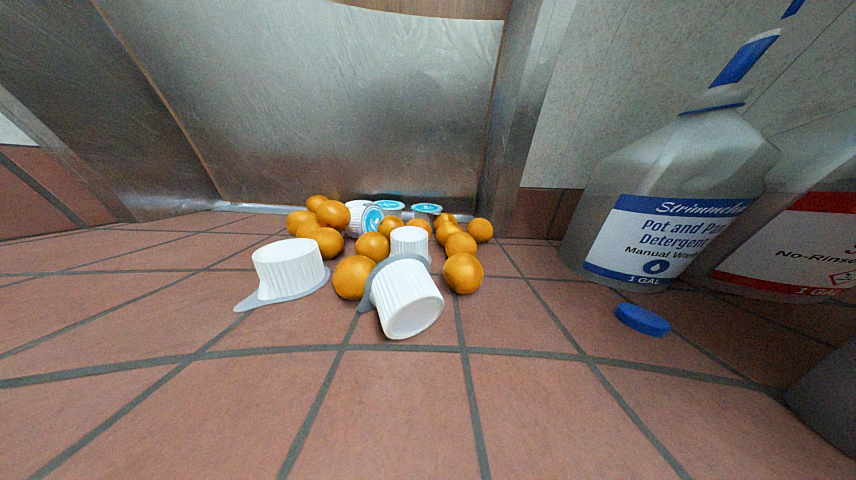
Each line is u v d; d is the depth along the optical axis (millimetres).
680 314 331
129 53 536
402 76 518
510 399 200
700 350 278
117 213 519
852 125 463
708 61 407
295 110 552
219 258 402
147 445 181
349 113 552
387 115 553
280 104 547
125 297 315
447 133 573
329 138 579
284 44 500
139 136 531
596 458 176
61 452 186
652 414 208
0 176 440
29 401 216
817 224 334
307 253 303
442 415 185
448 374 215
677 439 197
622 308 306
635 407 210
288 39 496
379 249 369
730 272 380
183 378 217
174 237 474
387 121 560
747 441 207
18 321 289
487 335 261
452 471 160
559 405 201
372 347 238
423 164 611
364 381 206
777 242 351
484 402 196
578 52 389
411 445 169
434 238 532
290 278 295
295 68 516
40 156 464
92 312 294
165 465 171
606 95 417
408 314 220
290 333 254
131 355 241
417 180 632
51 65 462
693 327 311
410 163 609
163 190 558
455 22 480
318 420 182
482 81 523
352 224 455
